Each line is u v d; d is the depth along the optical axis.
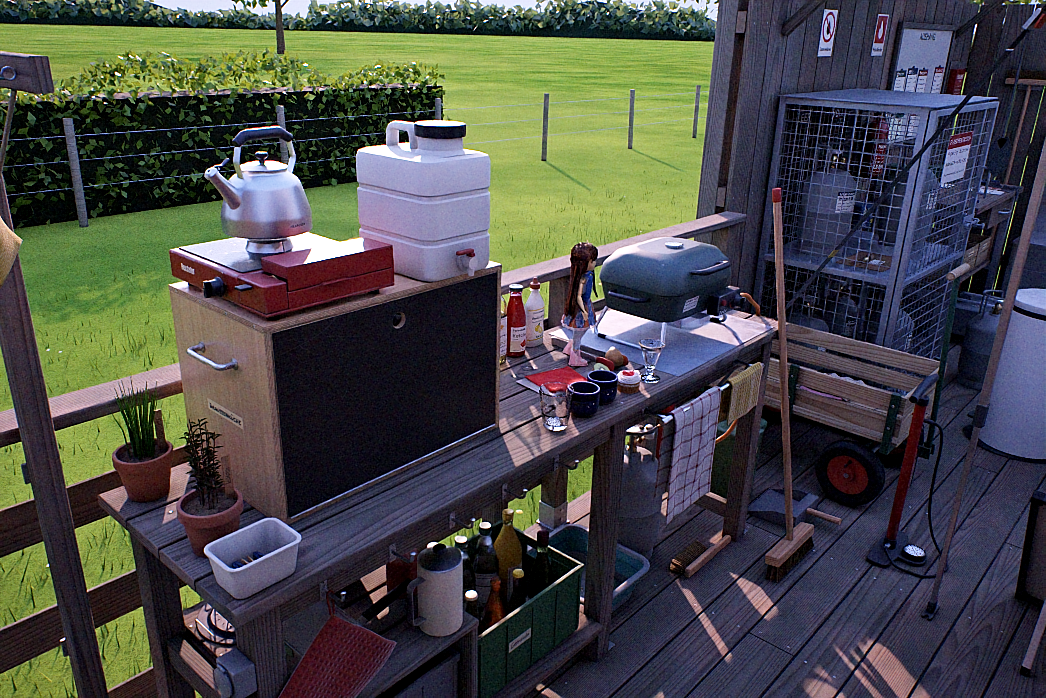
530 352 2.395
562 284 2.658
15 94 1.116
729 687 2.288
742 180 3.529
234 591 1.325
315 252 1.485
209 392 1.595
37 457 1.459
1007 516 3.149
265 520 1.431
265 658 1.413
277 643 1.424
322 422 1.537
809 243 3.771
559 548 2.767
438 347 1.717
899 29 4.372
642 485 2.669
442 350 1.728
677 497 2.286
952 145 3.393
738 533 2.933
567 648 2.203
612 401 2.092
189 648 1.720
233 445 1.583
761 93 3.458
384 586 1.927
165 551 1.455
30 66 1.024
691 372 2.284
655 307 2.383
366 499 1.636
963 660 2.412
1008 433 3.571
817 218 3.592
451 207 1.622
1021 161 5.396
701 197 3.577
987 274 5.704
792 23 3.399
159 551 1.460
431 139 1.599
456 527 2.672
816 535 2.998
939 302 3.925
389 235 1.682
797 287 4.301
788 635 2.493
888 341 3.512
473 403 1.850
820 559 2.860
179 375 1.732
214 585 1.370
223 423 1.588
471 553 2.301
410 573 1.866
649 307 2.398
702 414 2.257
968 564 2.854
